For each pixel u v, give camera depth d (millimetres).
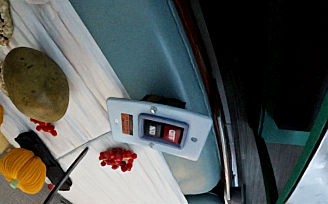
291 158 805
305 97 327
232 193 248
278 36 270
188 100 143
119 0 70
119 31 92
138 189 321
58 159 319
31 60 91
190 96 140
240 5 314
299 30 200
